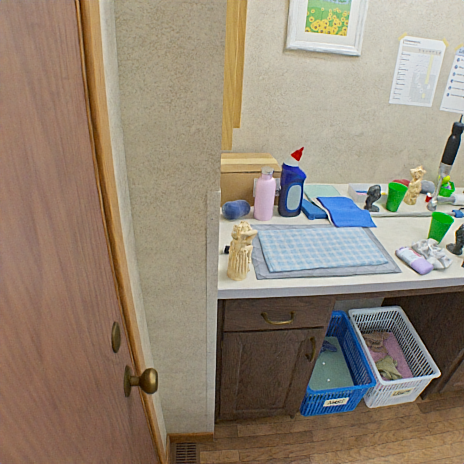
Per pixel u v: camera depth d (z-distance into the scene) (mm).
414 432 1460
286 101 1365
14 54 247
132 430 691
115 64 596
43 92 307
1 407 223
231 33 663
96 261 501
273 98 1354
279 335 1121
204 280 916
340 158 1521
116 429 557
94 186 494
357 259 1087
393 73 1326
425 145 1516
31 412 268
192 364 1111
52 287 336
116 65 604
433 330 1556
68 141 382
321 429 1487
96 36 423
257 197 1236
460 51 1285
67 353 366
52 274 337
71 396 365
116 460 536
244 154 1423
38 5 280
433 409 1557
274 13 1177
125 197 723
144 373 666
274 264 1051
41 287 309
